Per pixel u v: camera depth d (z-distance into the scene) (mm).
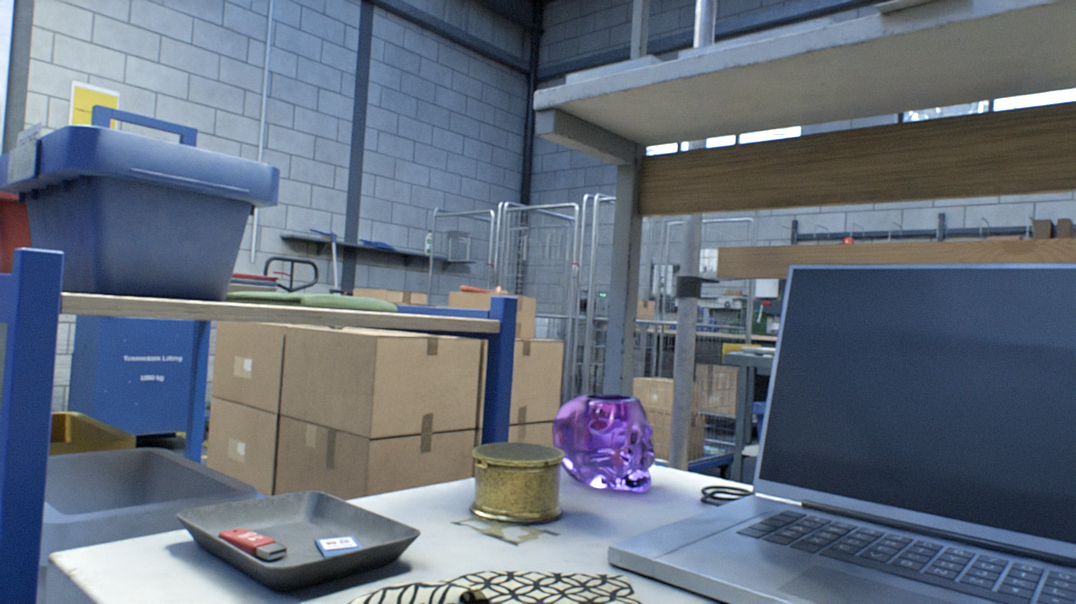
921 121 602
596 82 634
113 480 873
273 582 355
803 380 600
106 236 645
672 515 566
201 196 701
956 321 540
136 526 645
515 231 8403
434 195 7426
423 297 3361
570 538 488
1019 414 496
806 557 437
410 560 424
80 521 610
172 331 3972
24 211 883
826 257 904
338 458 2346
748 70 548
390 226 7007
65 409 4937
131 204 655
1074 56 484
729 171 718
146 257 673
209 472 809
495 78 8053
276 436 2629
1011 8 426
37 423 484
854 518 540
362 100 6704
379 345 2253
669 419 3780
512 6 8089
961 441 513
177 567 390
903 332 562
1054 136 540
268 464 2646
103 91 5039
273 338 2678
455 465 2523
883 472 538
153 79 5292
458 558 433
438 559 429
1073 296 498
